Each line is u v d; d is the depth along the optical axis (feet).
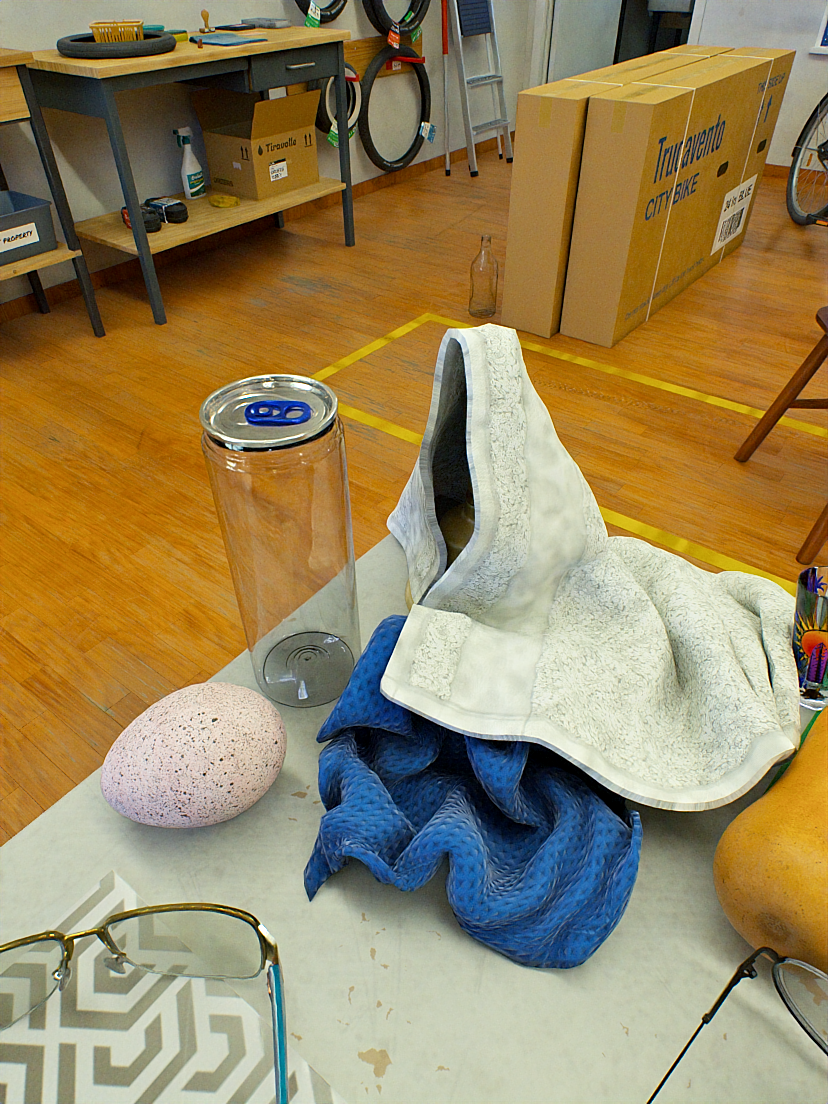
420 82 13.664
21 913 0.974
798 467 6.816
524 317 9.011
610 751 0.997
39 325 9.430
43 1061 0.841
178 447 7.190
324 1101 0.809
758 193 13.596
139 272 10.743
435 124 14.641
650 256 8.569
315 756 1.152
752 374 8.213
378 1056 0.846
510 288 8.916
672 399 7.805
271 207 10.090
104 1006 0.883
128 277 10.635
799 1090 0.818
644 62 9.126
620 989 0.897
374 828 0.951
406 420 7.534
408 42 13.117
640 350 8.699
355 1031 0.866
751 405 7.691
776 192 13.633
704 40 13.941
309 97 10.088
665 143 7.644
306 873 0.994
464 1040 0.858
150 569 5.831
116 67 7.627
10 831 4.153
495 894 0.912
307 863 1.005
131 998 0.889
